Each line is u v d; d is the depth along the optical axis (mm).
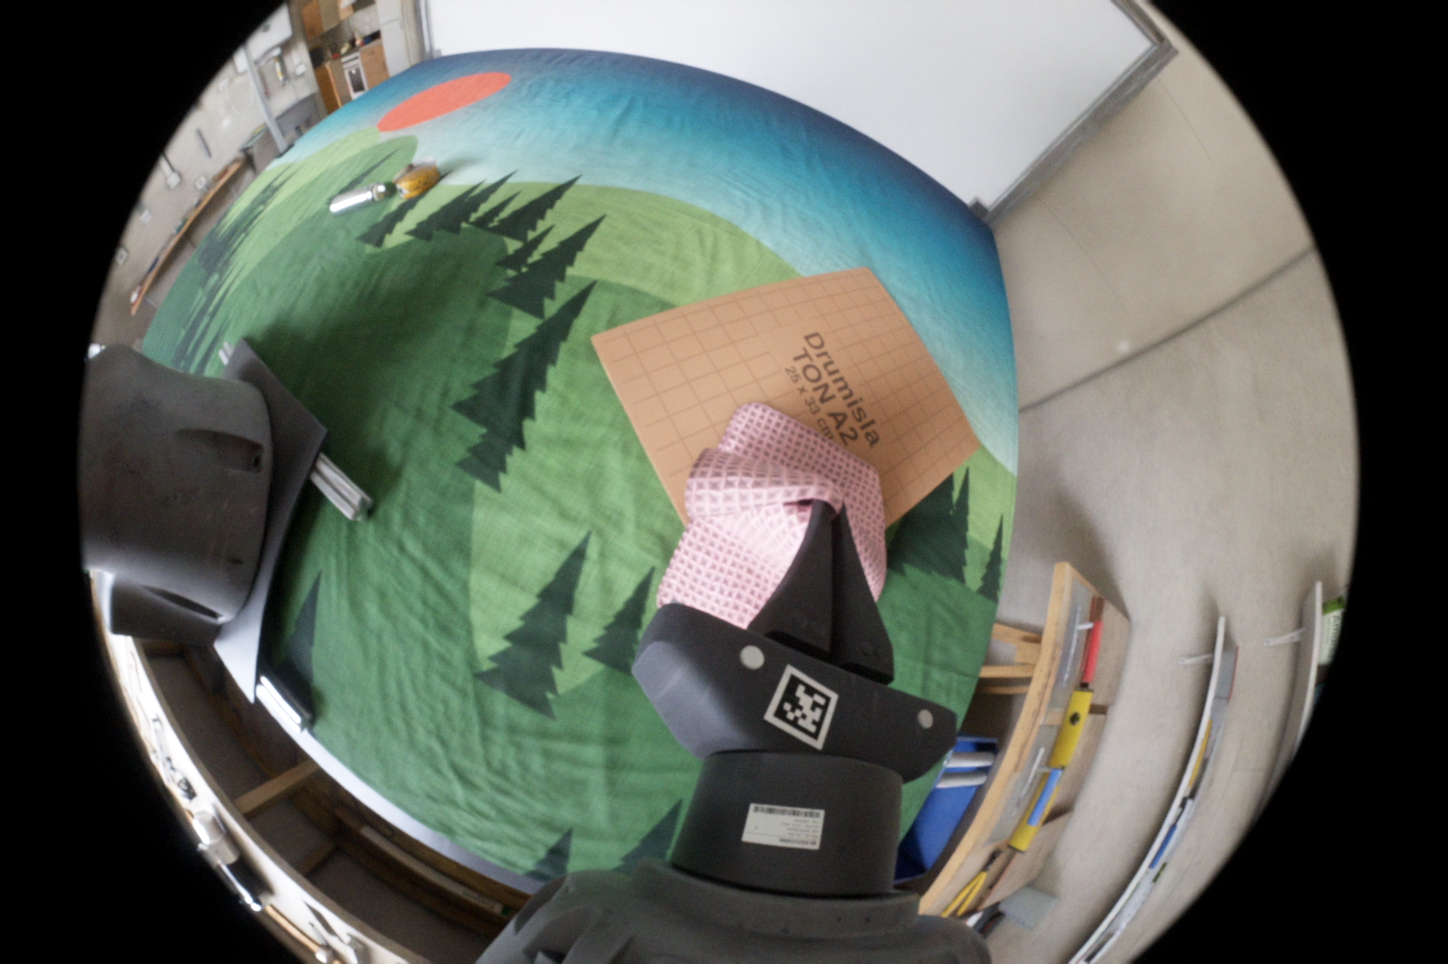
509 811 168
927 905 271
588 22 383
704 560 244
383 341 227
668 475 255
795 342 310
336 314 215
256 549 127
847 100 487
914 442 317
